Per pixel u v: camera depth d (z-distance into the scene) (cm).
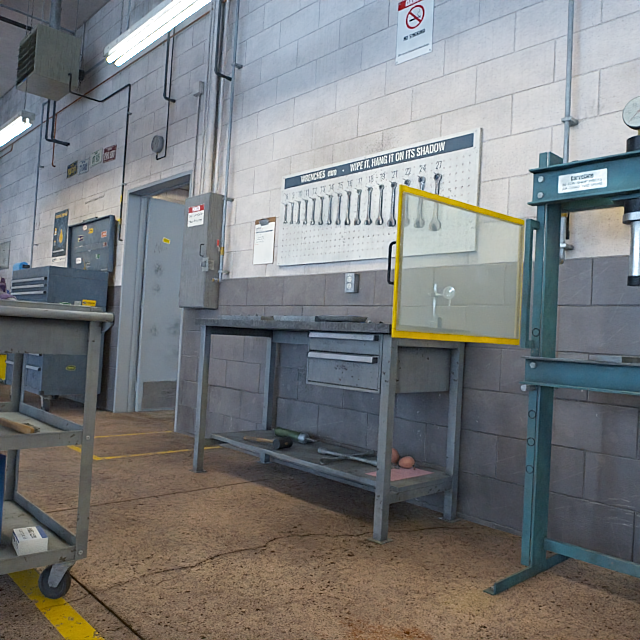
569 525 244.7
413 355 263.6
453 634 168.7
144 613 170.9
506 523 265.3
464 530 264.9
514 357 267.8
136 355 578.0
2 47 759.8
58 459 358.0
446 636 167.3
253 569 207.9
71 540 185.1
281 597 186.8
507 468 266.7
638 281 195.5
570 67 249.8
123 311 568.2
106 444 412.0
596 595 200.8
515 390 266.4
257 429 401.2
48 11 665.7
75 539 182.9
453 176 295.3
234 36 439.8
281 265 389.9
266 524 258.3
